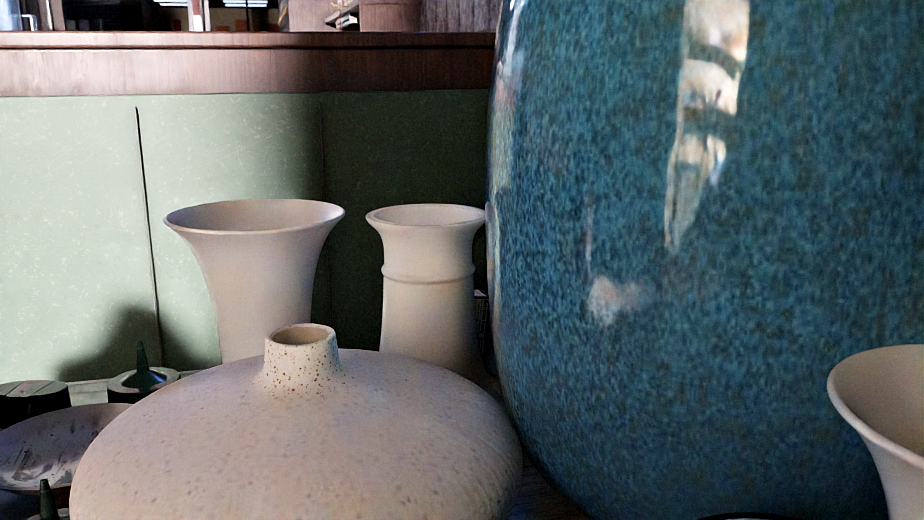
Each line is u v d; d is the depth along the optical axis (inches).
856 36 11.16
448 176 45.10
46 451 21.55
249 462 14.06
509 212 15.29
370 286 45.49
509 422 17.36
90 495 14.37
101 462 15.04
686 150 12.11
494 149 15.91
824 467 12.77
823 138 11.43
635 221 12.78
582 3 13.06
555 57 13.59
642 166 12.54
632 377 13.49
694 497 13.67
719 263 12.23
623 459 14.18
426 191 44.98
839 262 11.76
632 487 14.32
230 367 18.14
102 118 39.94
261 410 15.36
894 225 11.58
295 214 24.55
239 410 15.46
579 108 13.21
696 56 11.86
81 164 40.18
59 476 20.24
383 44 43.86
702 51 11.81
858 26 11.15
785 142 11.55
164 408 16.31
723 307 12.37
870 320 11.95
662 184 12.41
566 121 13.46
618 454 14.21
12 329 41.31
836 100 11.31
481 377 22.75
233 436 14.72
